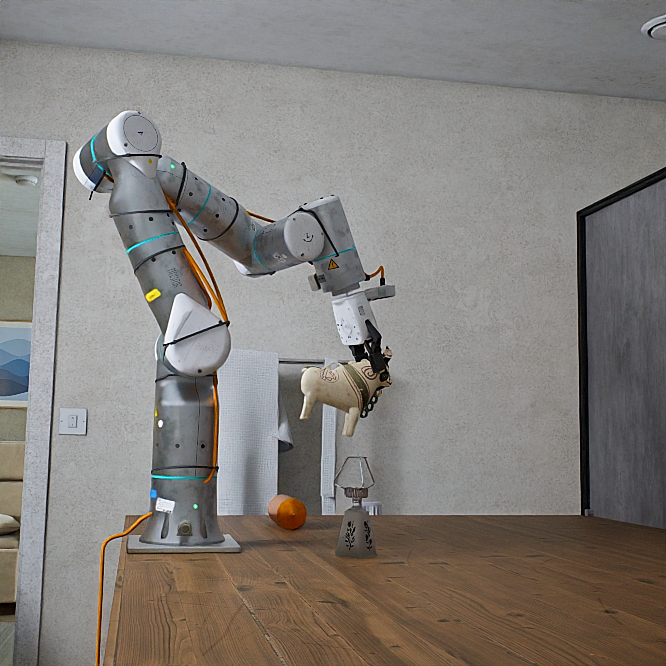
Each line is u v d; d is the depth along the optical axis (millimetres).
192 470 1622
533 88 3361
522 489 3182
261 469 2812
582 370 2568
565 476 3218
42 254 2952
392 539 1838
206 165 3103
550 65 3153
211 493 1647
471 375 3195
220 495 2728
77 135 3032
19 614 2814
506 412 3204
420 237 3218
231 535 1858
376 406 3118
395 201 3216
